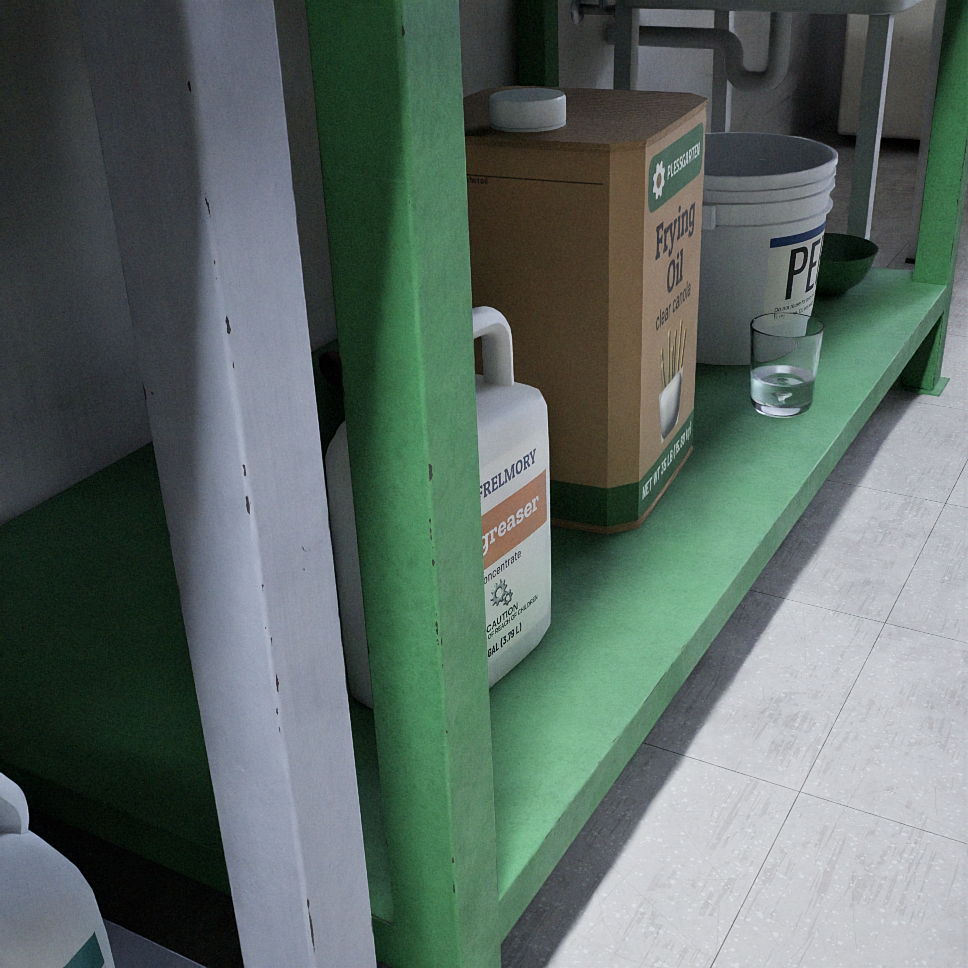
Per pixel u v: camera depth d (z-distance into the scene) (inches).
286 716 21.86
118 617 44.38
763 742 47.27
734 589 45.48
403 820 29.40
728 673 51.19
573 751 36.99
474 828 29.71
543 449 38.69
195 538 20.82
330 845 24.04
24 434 52.07
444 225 23.21
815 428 56.01
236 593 20.89
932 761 45.96
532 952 38.82
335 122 22.21
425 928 30.72
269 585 20.67
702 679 50.90
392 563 26.07
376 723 28.44
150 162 17.85
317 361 65.51
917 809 43.77
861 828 43.05
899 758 46.18
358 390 24.55
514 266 44.95
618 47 81.91
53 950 23.22
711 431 56.14
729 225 59.29
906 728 47.68
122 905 41.19
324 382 62.93
